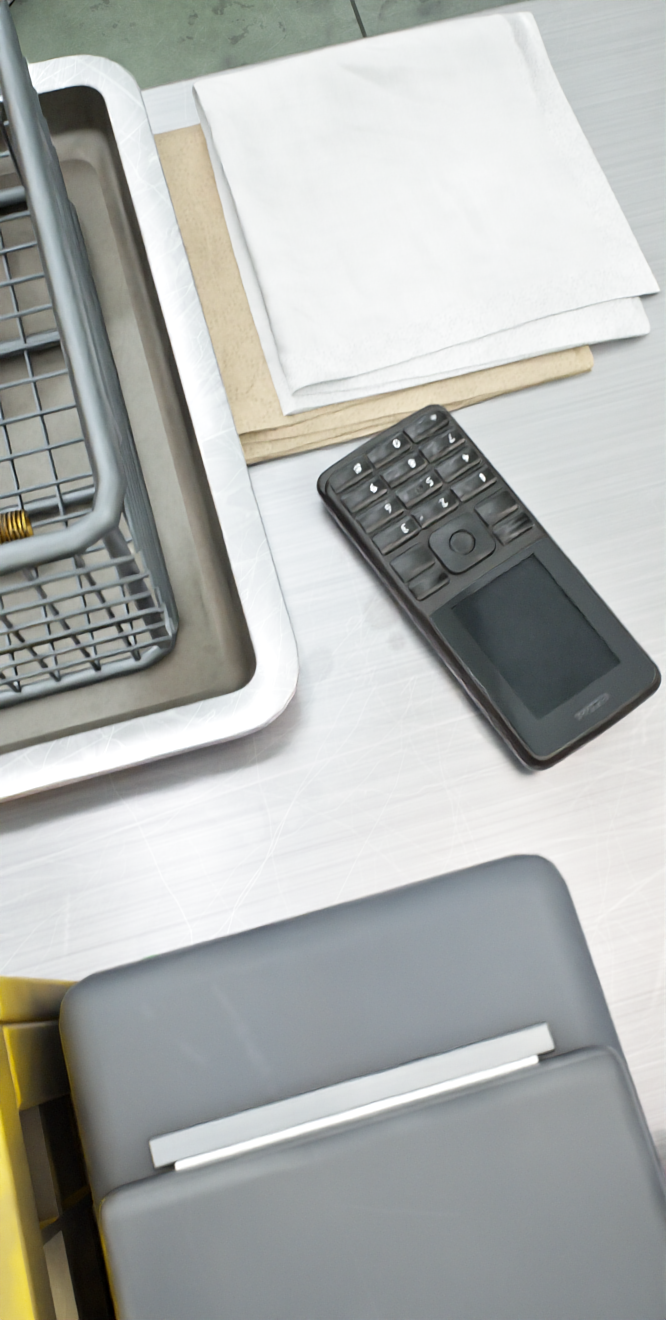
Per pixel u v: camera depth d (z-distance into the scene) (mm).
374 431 404
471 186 426
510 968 256
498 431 406
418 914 260
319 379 397
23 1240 224
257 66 453
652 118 444
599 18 459
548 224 422
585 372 411
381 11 1594
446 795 368
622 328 412
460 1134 235
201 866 362
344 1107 244
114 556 295
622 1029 347
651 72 451
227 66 1569
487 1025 253
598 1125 236
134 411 406
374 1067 250
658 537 394
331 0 1600
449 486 383
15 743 371
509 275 414
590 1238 229
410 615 376
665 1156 337
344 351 404
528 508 382
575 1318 225
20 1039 259
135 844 365
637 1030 347
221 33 1585
